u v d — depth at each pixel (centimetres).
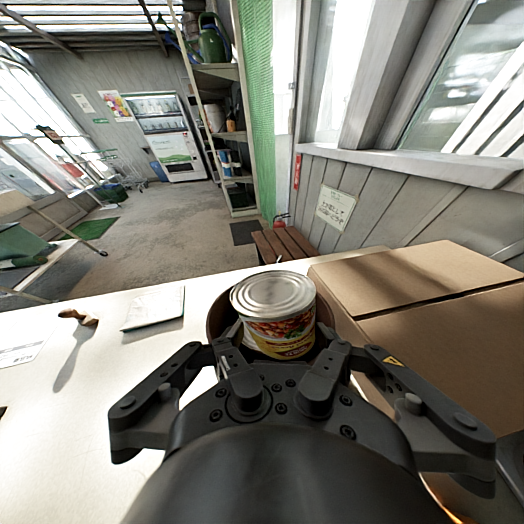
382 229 56.3
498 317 20.3
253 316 11.2
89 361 31.0
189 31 133.4
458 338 18.7
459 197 35.5
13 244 117.4
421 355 17.6
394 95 44.7
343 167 64.3
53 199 236.3
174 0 188.0
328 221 85.5
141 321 35.8
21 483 20.2
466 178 31.7
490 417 13.7
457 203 36.1
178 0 188.4
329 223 85.1
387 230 54.6
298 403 6.2
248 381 6.7
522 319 19.9
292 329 12.3
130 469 20.5
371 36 42.9
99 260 172.0
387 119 48.3
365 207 60.4
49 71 283.8
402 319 20.9
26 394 27.5
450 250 30.8
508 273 25.6
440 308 21.7
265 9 72.5
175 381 8.3
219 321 23.4
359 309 22.4
